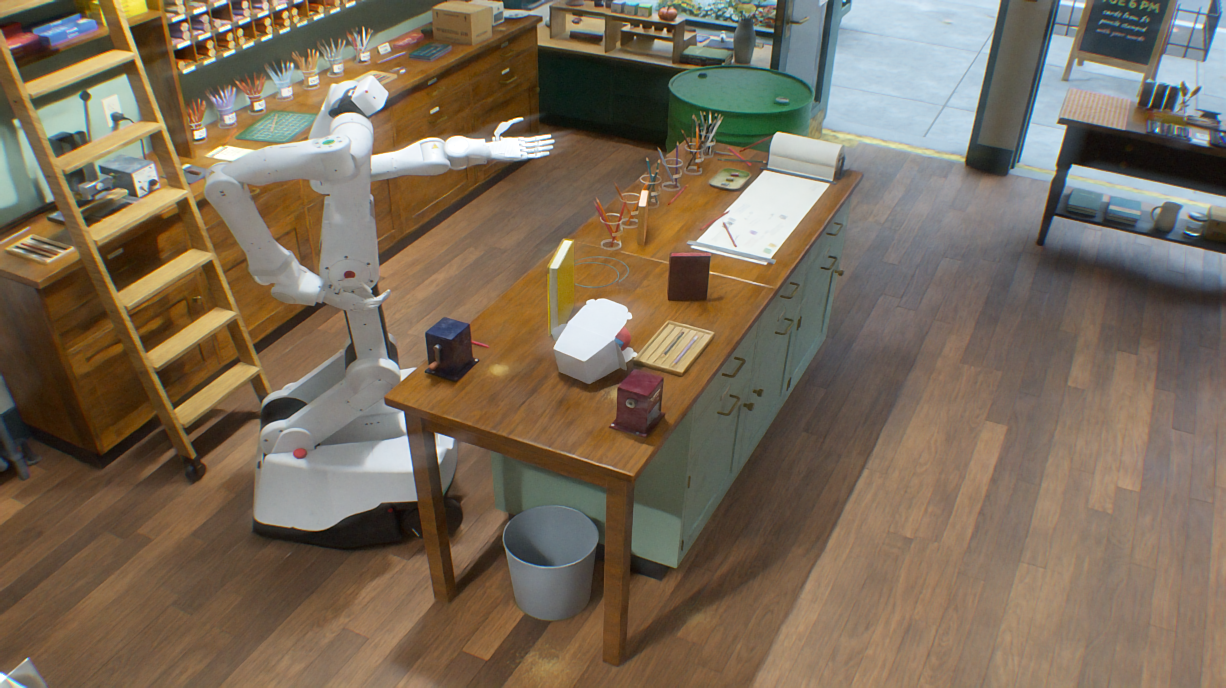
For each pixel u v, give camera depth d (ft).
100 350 10.927
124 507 11.079
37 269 9.974
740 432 10.794
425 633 9.779
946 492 11.555
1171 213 15.528
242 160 7.750
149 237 11.090
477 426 8.095
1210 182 14.610
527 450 7.996
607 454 7.839
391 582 10.319
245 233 8.092
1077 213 16.172
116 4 9.531
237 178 7.746
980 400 12.995
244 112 13.401
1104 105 15.448
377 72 14.555
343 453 10.206
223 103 12.722
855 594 10.277
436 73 14.851
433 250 15.945
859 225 16.867
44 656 9.310
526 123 17.976
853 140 19.765
